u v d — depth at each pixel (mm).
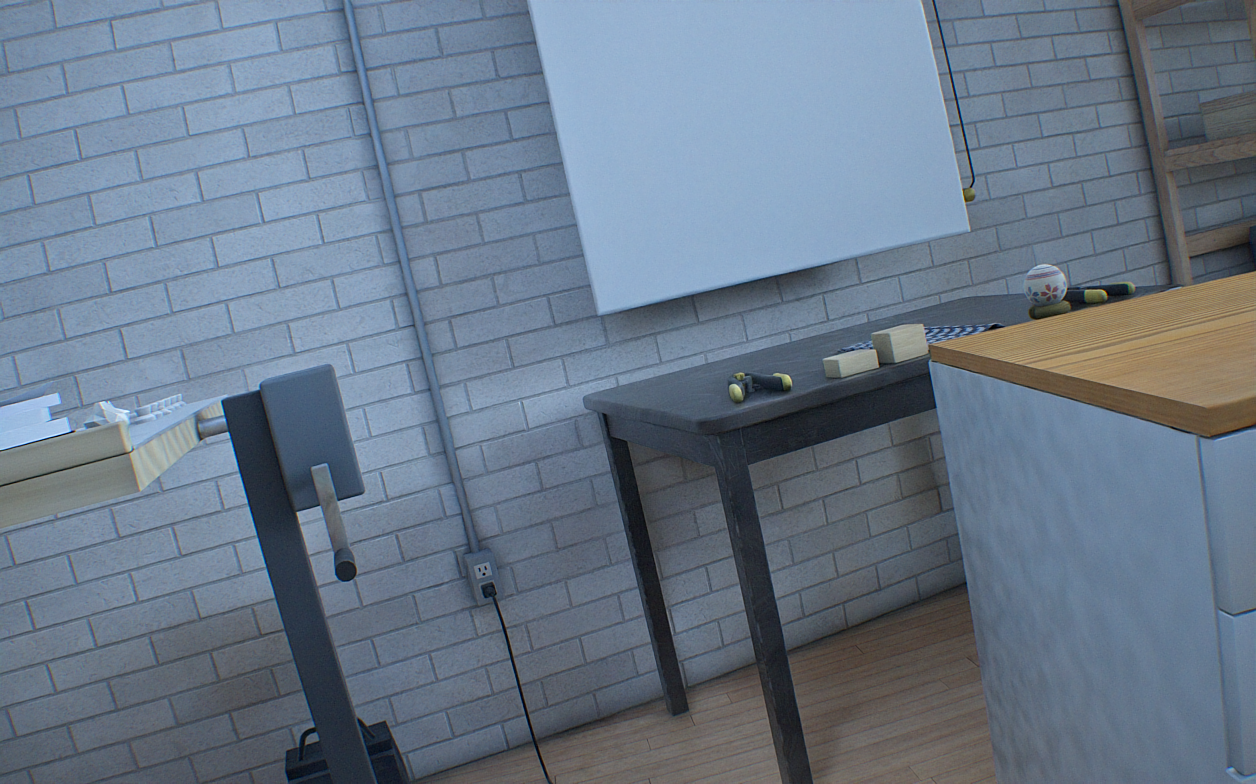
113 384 1828
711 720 2061
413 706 2047
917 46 2177
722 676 2273
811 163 2101
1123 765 854
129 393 1839
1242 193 2777
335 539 1127
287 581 1175
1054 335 1058
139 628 1860
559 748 2079
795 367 1772
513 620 2110
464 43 2021
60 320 1789
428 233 2017
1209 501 631
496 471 2085
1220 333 848
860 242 2147
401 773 1775
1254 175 2794
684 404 1619
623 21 1951
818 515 2339
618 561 2182
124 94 1806
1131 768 836
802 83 2086
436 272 2026
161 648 1875
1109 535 801
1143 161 2636
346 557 1080
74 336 1799
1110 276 2607
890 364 1555
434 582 2052
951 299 2436
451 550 2061
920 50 2180
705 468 2239
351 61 1948
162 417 1225
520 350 2091
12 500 702
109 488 726
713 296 2227
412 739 2049
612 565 2178
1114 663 837
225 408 1143
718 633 2268
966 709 1850
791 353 2000
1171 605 710
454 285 2039
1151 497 712
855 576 2380
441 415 2023
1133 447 726
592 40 1932
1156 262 2664
